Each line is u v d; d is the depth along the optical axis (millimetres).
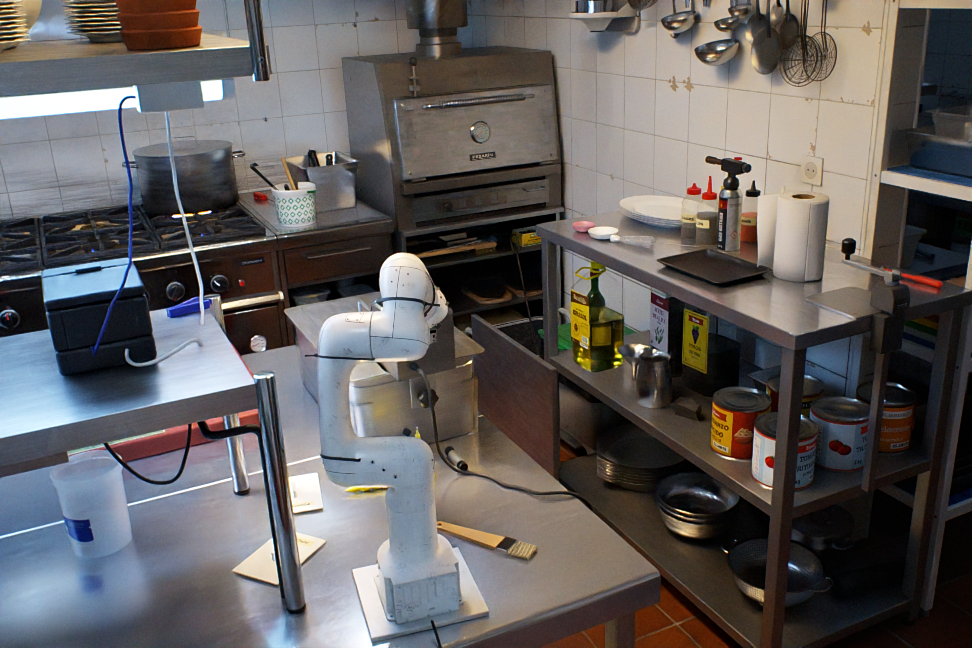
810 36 2691
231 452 1852
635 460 3297
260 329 3683
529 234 4150
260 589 1588
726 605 2630
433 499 1483
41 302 3321
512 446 2037
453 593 1485
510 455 1998
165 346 1540
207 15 4124
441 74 3758
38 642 1481
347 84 4068
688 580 2745
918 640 2608
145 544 1732
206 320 1653
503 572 1605
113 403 1333
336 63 4440
